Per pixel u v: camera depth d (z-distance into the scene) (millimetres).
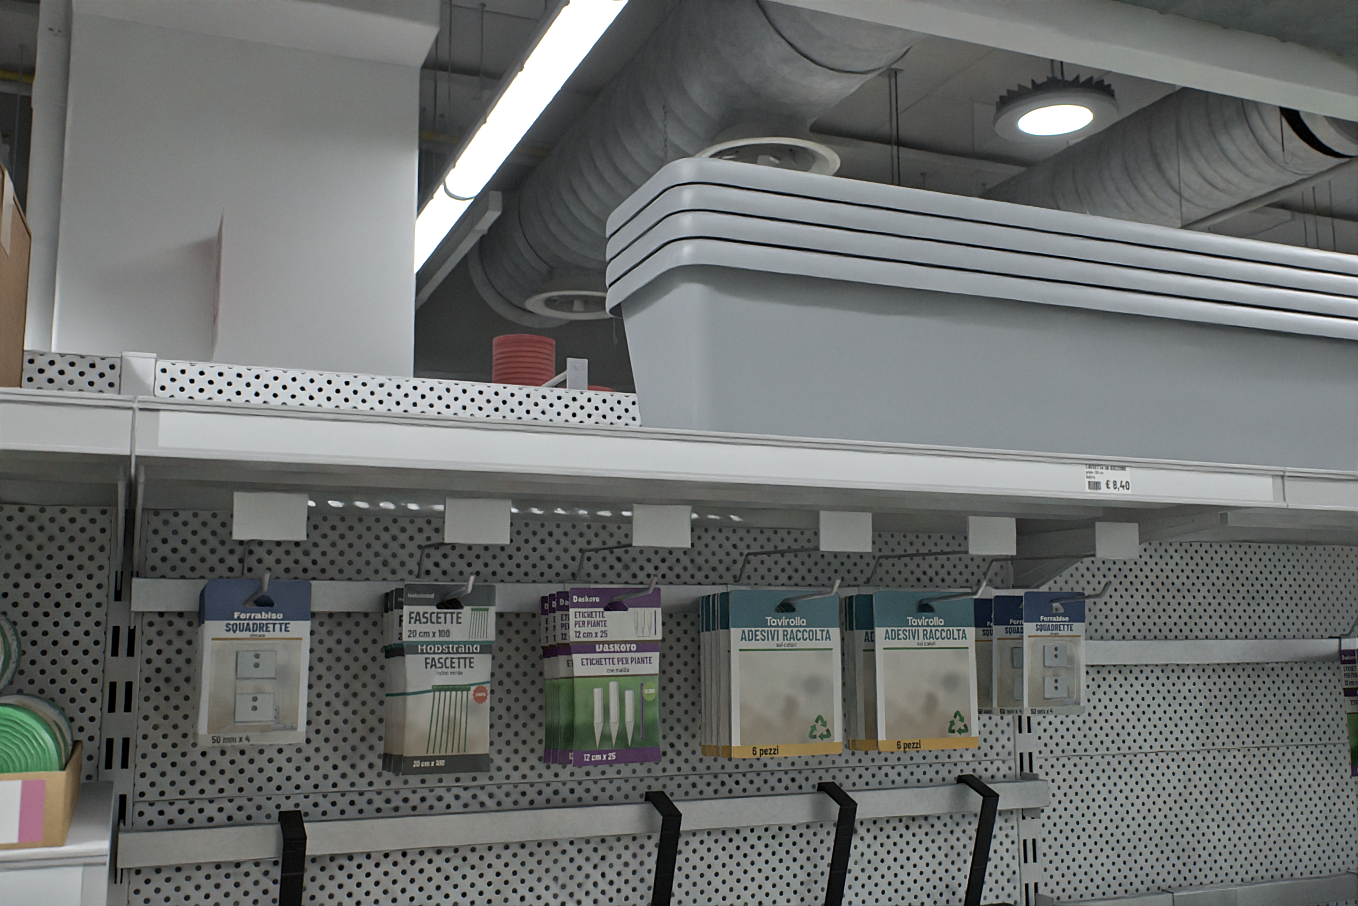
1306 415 1343
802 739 1269
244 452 862
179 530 1220
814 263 1106
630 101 4690
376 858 1250
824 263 1110
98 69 3410
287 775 1229
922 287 1146
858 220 1129
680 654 1400
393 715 1158
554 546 1360
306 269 3551
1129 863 1592
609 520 1383
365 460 891
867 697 1346
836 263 1115
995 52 5629
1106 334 1242
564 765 1369
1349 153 4563
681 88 4345
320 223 3583
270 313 3498
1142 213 5322
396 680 1141
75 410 827
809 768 1452
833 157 4220
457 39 5479
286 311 3515
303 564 1260
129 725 1180
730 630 1255
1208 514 1297
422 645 1111
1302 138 5068
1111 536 1297
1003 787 1480
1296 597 1756
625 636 1206
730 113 4244
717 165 1082
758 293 1100
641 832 1307
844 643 1370
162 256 3410
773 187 1100
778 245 1110
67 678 1167
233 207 3497
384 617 1193
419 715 1097
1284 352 1330
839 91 4066
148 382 1225
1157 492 1162
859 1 2470
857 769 1464
